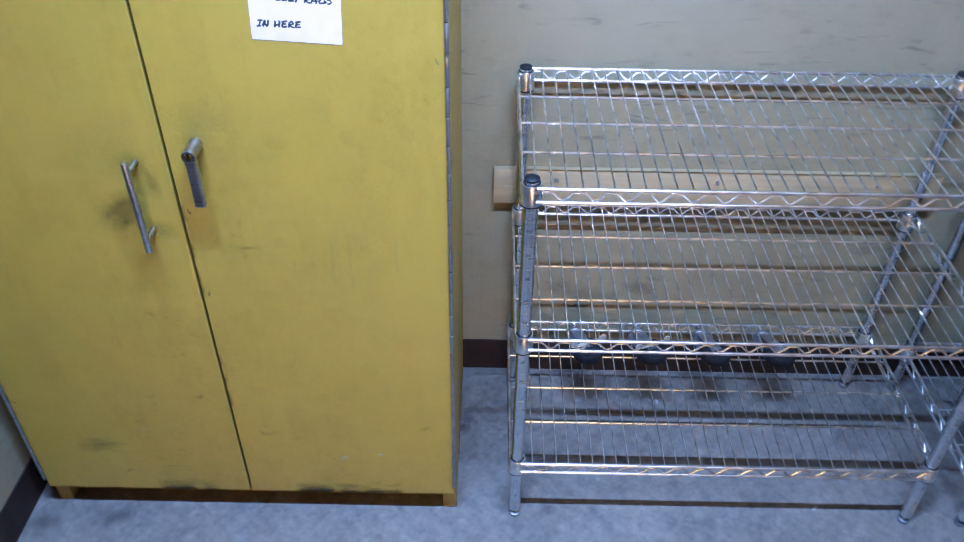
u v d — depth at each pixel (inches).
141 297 59.89
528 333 61.35
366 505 75.63
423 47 48.03
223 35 47.76
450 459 70.38
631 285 82.48
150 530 73.34
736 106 70.45
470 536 73.24
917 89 69.26
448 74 48.83
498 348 87.74
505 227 78.42
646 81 67.83
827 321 84.99
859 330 83.30
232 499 75.97
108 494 76.24
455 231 62.89
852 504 76.32
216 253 57.37
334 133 51.53
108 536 72.82
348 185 53.84
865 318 82.10
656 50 67.51
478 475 78.38
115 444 69.82
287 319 60.98
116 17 47.20
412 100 50.09
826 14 65.49
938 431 83.24
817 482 78.20
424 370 63.98
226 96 50.10
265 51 48.31
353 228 55.91
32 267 58.35
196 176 51.65
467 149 73.36
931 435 82.82
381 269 58.01
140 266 58.16
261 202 54.74
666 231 78.43
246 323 61.28
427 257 57.31
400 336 61.85
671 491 77.21
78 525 73.65
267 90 49.82
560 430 82.78
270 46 48.12
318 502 75.82
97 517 74.32
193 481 72.69
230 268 58.15
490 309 84.66
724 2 65.02
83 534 72.95
